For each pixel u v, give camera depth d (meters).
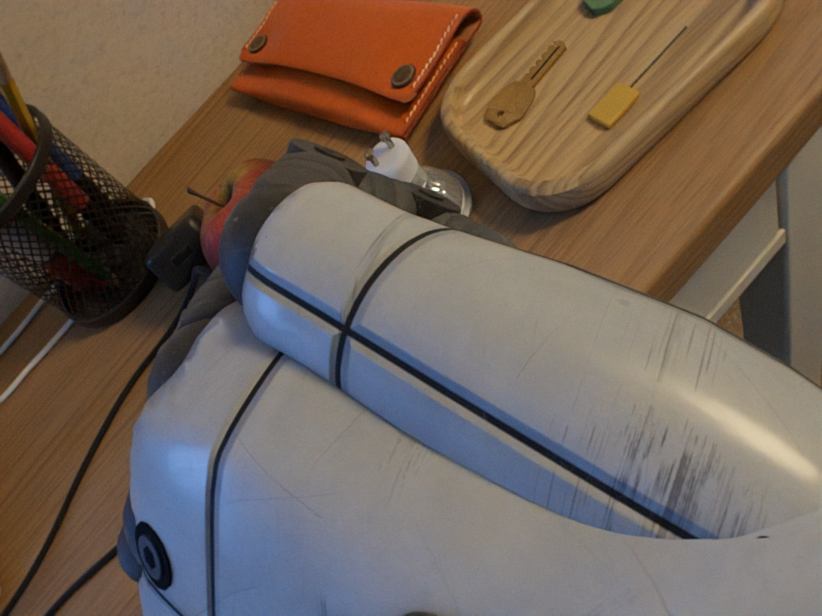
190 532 0.074
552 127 0.307
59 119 0.436
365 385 0.065
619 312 0.060
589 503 0.056
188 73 0.471
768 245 0.386
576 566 0.055
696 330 0.060
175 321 0.366
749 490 0.052
